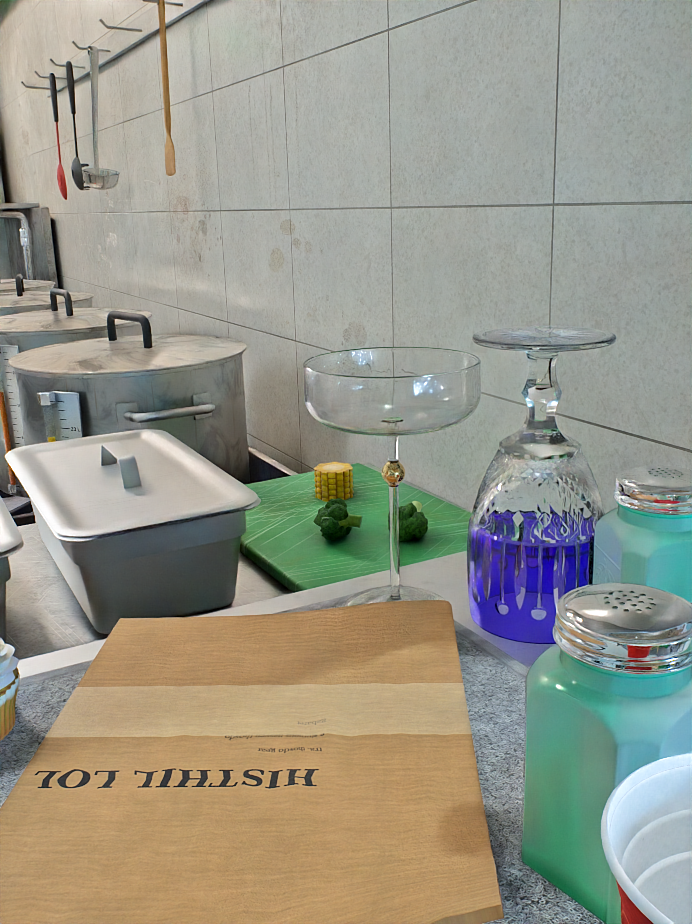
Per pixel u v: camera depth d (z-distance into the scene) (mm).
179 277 1879
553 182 842
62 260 2933
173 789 400
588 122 791
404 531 899
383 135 1091
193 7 1543
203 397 1243
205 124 1610
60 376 1190
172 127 1770
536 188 864
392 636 527
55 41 2534
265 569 878
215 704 467
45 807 390
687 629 309
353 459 1300
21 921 328
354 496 1054
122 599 752
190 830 373
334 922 308
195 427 1246
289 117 1309
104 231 2381
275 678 491
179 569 768
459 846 350
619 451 821
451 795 388
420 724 444
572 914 329
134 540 736
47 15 2571
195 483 840
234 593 810
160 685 487
